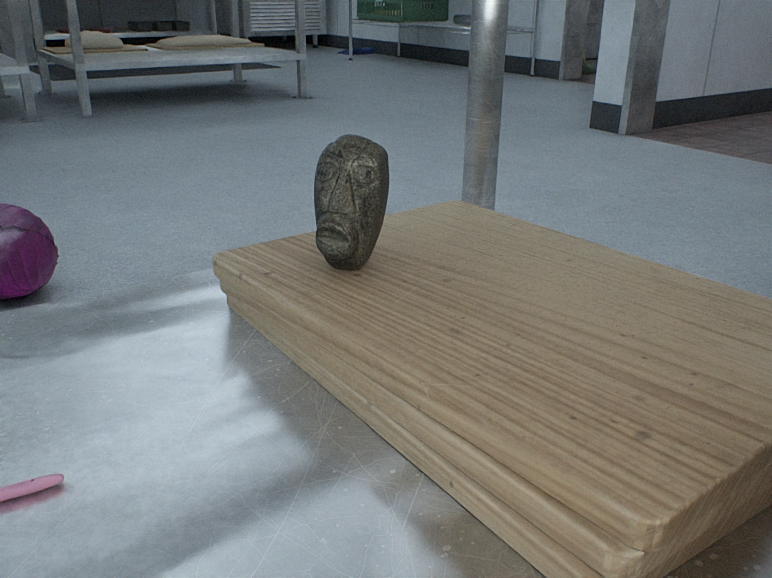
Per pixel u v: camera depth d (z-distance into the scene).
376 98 3.742
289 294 0.554
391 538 0.388
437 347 0.476
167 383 0.535
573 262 0.625
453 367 0.451
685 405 0.413
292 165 2.347
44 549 0.378
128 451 0.457
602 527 0.342
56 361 0.565
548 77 4.645
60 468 0.441
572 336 0.493
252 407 0.506
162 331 0.615
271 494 0.420
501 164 2.391
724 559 0.376
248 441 0.469
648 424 0.394
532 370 0.449
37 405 0.506
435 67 5.174
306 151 2.545
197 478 0.433
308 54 6.017
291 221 1.796
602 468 0.358
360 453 0.458
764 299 0.555
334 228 0.575
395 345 0.478
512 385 0.431
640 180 2.212
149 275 1.456
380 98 3.743
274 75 4.626
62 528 0.393
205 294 0.689
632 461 0.364
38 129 2.869
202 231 1.716
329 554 0.377
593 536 0.340
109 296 0.682
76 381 0.537
